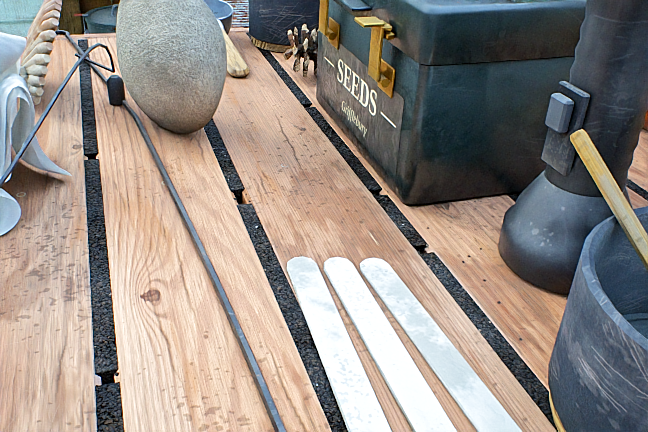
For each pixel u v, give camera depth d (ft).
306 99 2.044
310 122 1.887
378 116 1.562
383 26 1.397
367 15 1.540
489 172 1.509
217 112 1.919
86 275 1.228
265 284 1.227
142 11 1.649
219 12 2.561
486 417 0.965
